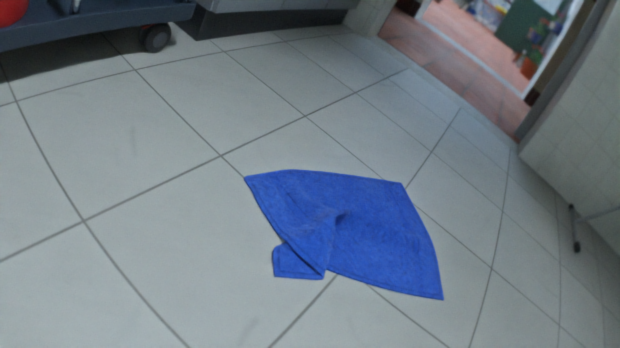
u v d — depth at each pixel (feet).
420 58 6.232
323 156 2.748
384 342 1.662
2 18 1.612
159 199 1.831
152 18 2.482
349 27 5.749
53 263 1.265
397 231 2.291
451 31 10.998
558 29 11.925
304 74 3.691
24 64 2.065
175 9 2.610
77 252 1.372
